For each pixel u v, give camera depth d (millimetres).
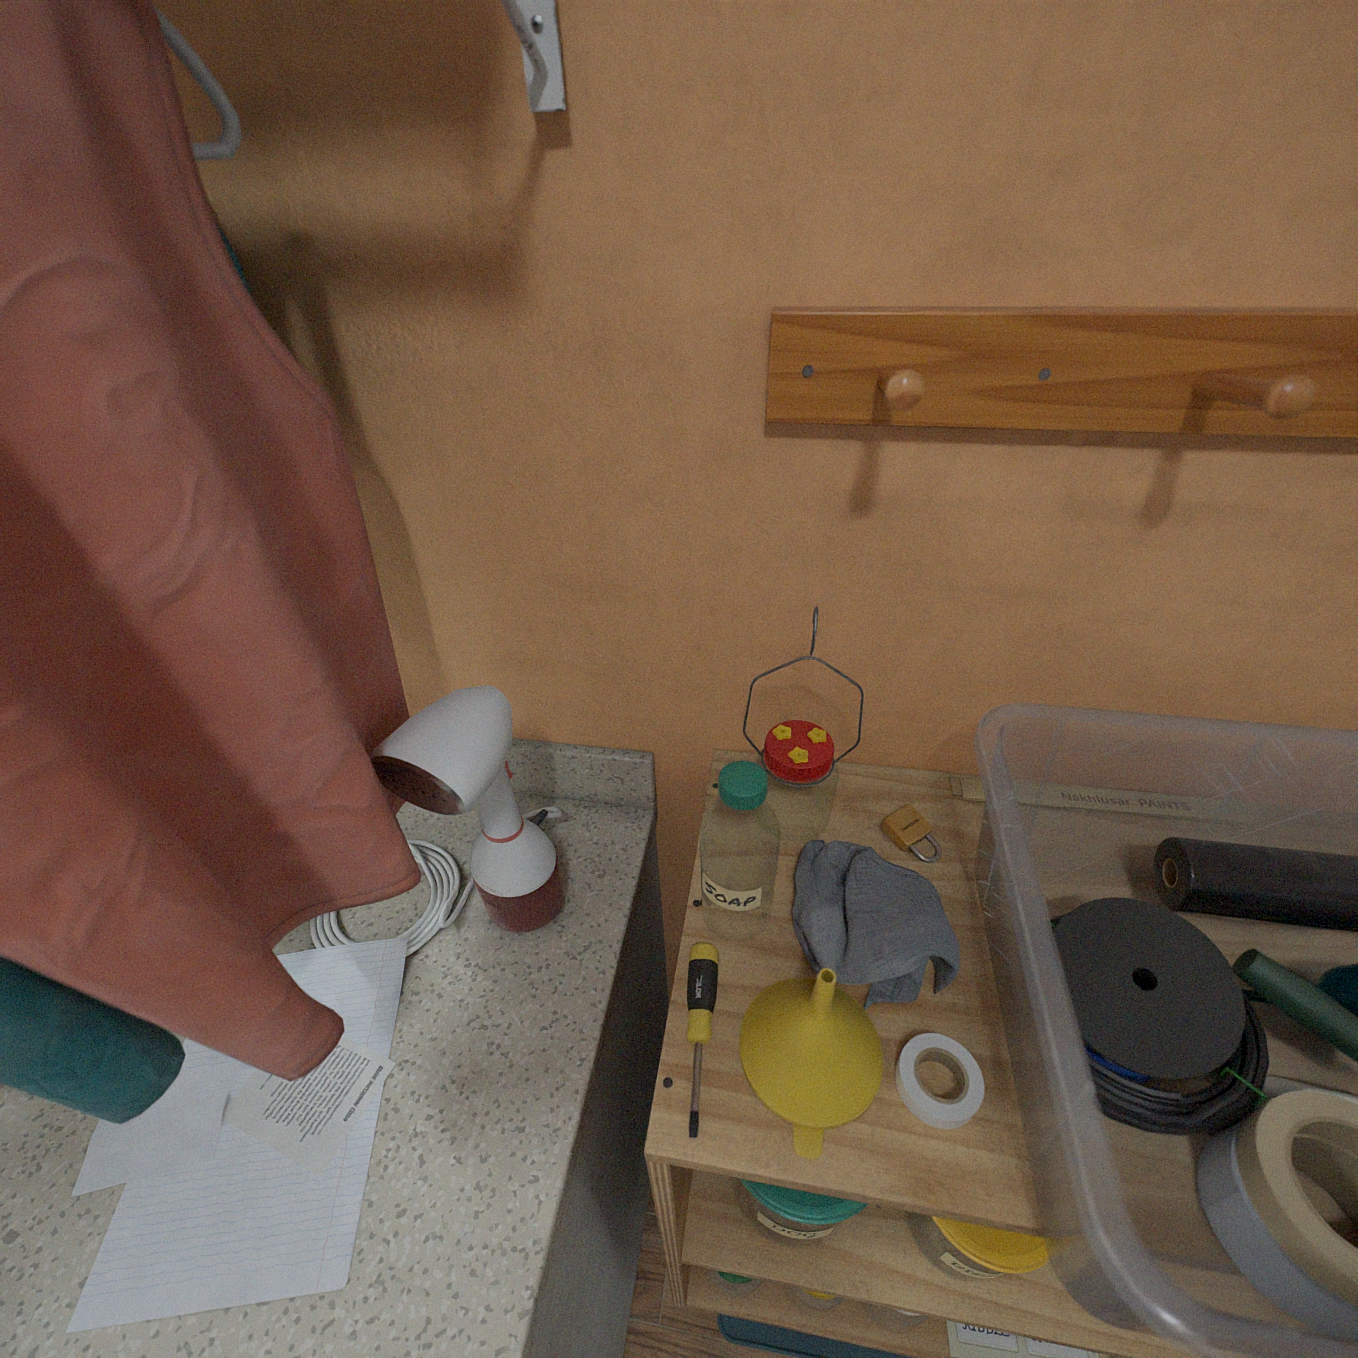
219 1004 399
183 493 357
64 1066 410
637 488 618
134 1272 545
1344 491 520
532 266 515
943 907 649
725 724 792
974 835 711
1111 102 405
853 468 573
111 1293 536
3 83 274
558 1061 656
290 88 469
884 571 630
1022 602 626
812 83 422
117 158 331
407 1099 635
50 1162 606
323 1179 589
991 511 576
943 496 575
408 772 546
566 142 462
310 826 504
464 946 750
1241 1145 447
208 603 386
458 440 618
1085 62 396
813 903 596
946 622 653
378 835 539
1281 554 558
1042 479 552
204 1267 546
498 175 481
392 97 462
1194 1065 469
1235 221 430
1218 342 457
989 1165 492
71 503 331
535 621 740
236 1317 523
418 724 567
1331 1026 465
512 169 477
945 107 419
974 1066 525
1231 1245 443
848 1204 626
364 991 713
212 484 369
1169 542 567
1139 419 496
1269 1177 418
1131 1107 459
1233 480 528
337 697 476
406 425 617
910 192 448
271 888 524
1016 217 447
